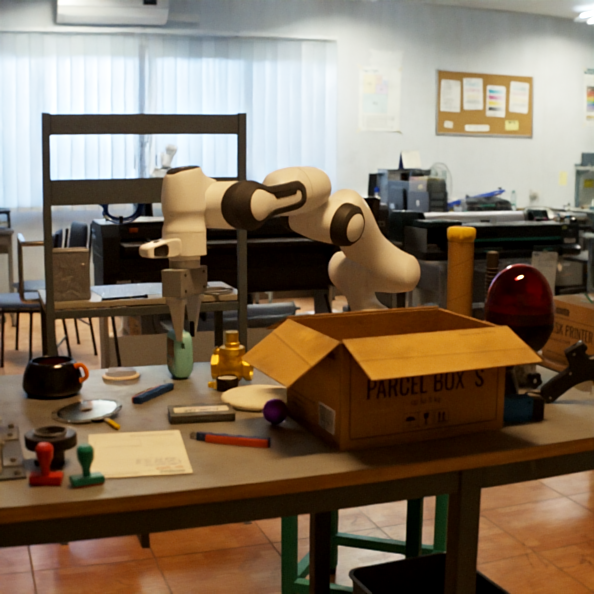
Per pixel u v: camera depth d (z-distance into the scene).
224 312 6.026
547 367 3.804
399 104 8.509
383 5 8.316
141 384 1.799
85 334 6.652
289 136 8.100
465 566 1.448
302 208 2.054
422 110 8.602
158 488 1.233
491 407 1.498
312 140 8.179
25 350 6.078
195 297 1.867
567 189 9.296
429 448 1.414
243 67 7.885
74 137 7.459
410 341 1.397
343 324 1.611
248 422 1.551
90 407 1.595
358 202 2.247
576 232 6.133
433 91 8.614
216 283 3.436
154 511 1.258
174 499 1.228
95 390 1.747
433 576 2.156
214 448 1.410
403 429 1.436
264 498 1.313
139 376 1.864
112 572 2.817
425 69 8.553
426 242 5.706
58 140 7.418
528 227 5.963
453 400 1.466
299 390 1.535
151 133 2.962
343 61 8.261
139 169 7.787
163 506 1.224
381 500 1.380
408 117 8.563
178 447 1.409
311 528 2.096
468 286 1.861
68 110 7.423
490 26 8.728
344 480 1.314
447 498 2.663
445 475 1.414
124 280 4.766
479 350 1.403
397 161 8.587
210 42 7.742
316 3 8.093
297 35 7.980
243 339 3.169
